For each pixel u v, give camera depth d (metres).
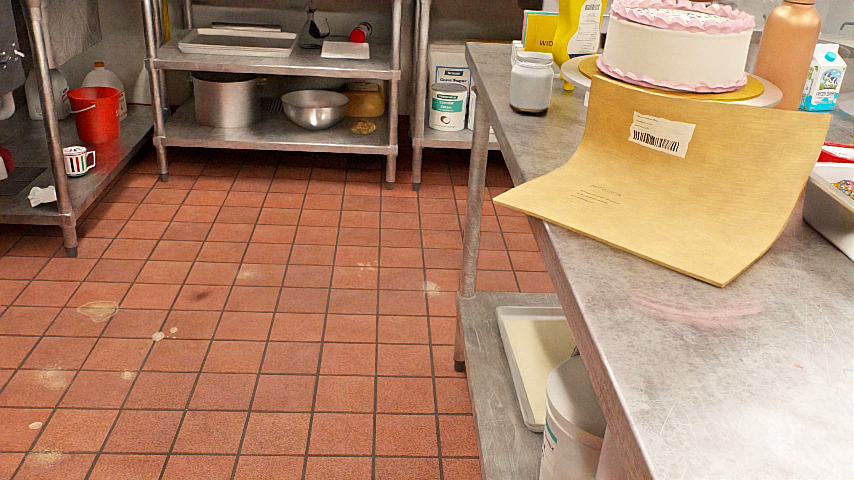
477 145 1.826
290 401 1.964
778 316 0.711
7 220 2.497
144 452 1.768
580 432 1.179
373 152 3.196
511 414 1.593
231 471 1.728
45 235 2.717
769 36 1.132
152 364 2.070
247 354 2.138
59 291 2.380
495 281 2.607
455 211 3.123
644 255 0.802
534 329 1.879
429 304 2.443
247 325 2.271
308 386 2.024
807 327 0.696
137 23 3.597
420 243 2.837
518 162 1.053
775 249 0.845
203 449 1.786
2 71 2.093
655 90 0.976
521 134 1.165
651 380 0.608
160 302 2.357
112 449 1.768
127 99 3.754
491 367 1.741
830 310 0.728
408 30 3.673
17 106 3.544
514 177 1.072
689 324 0.689
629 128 0.980
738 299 0.736
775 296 0.746
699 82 0.972
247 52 3.121
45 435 1.797
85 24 2.632
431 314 2.389
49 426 1.825
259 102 3.371
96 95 3.217
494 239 2.906
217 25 3.461
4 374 1.993
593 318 0.688
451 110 3.245
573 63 1.108
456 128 3.291
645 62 0.981
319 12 3.616
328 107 3.479
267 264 2.619
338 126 3.397
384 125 3.450
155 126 3.106
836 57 1.365
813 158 0.889
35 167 2.859
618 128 0.990
